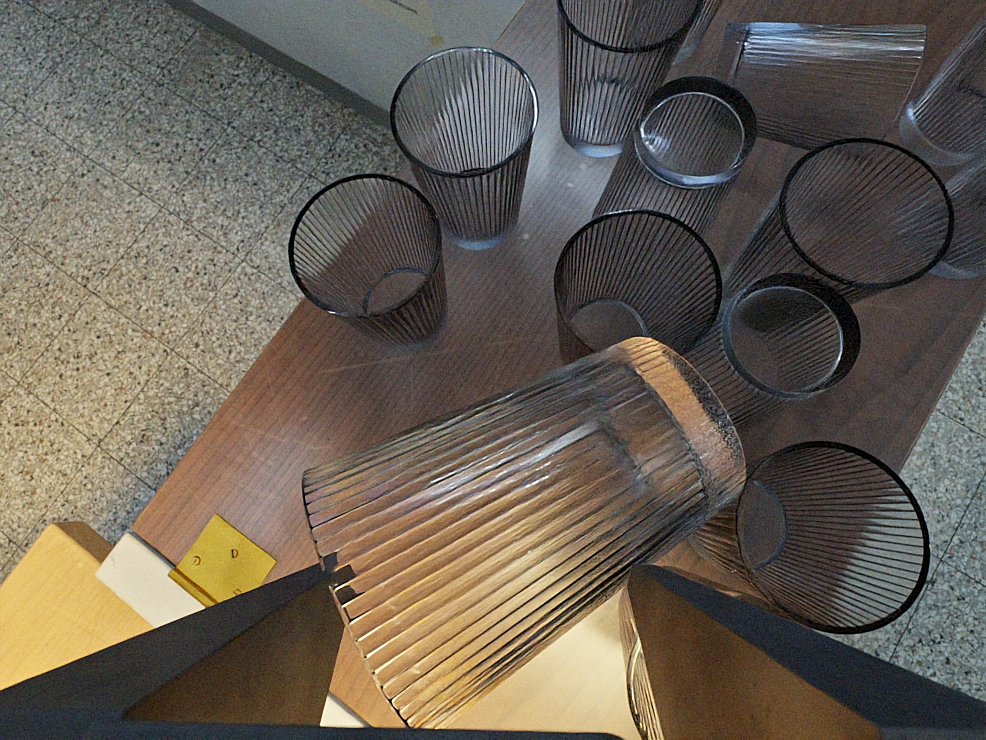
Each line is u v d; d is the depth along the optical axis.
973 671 1.119
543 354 0.402
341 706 0.364
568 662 0.357
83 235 1.486
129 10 1.638
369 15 1.083
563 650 0.359
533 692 0.355
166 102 1.558
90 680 0.064
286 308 1.398
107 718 0.056
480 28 0.927
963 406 1.229
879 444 0.372
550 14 0.464
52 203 1.514
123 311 1.429
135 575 0.389
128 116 1.557
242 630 0.084
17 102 1.596
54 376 1.404
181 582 0.380
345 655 0.368
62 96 1.588
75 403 1.384
